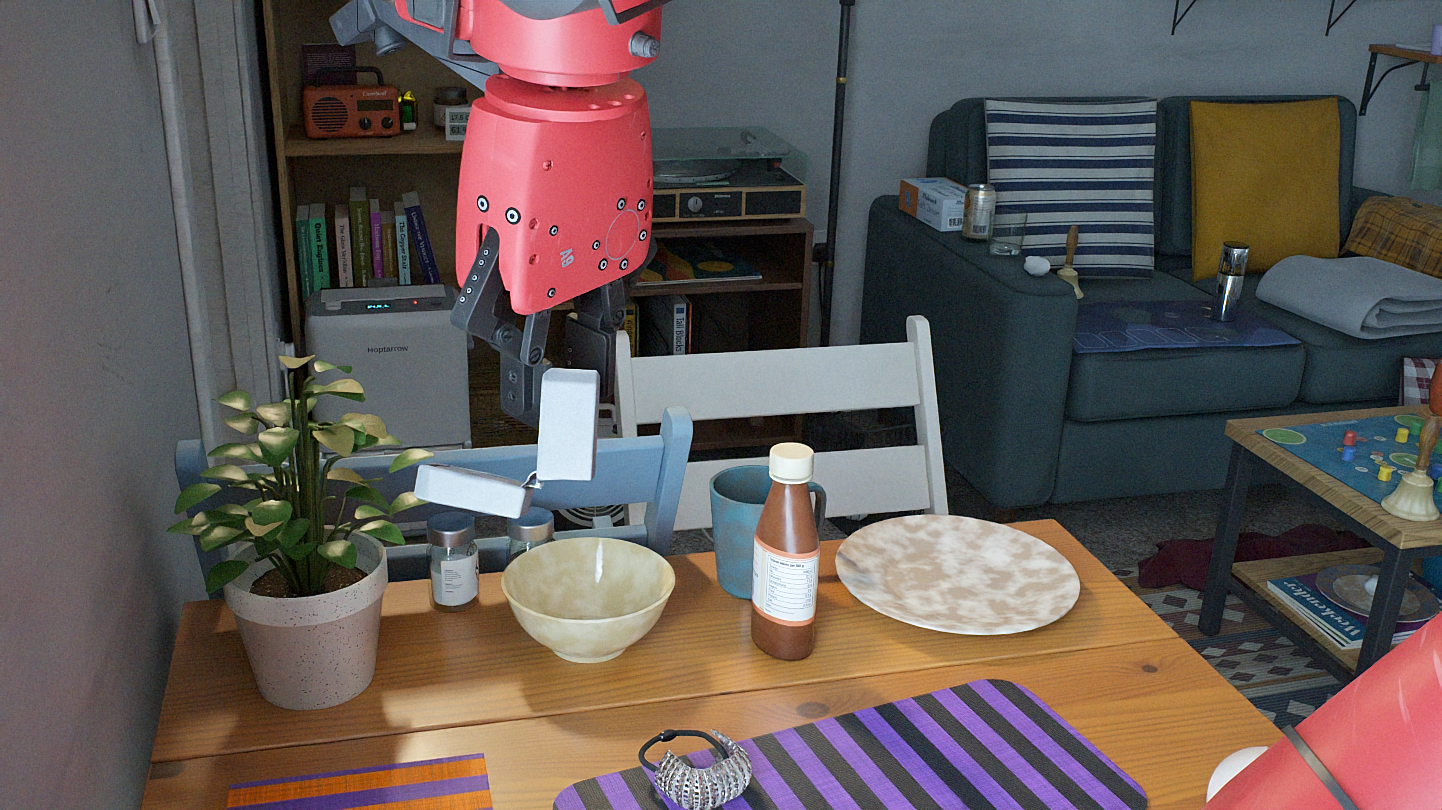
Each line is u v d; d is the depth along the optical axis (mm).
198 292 1369
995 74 3283
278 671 948
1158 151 3206
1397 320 2802
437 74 2929
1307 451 2242
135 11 1159
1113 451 2745
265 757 914
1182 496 3091
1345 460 2211
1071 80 3339
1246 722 987
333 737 938
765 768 918
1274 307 2995
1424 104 3414
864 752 938
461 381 2667
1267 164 3121
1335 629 2218
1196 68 3414
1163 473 2798
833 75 3181
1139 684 1030
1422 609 2261
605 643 999
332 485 1061
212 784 886
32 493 726
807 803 884
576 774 908
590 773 910
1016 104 3015
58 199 834
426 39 661
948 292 2839
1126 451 2753
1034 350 2587
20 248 735
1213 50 3407
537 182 609
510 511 665
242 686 992
